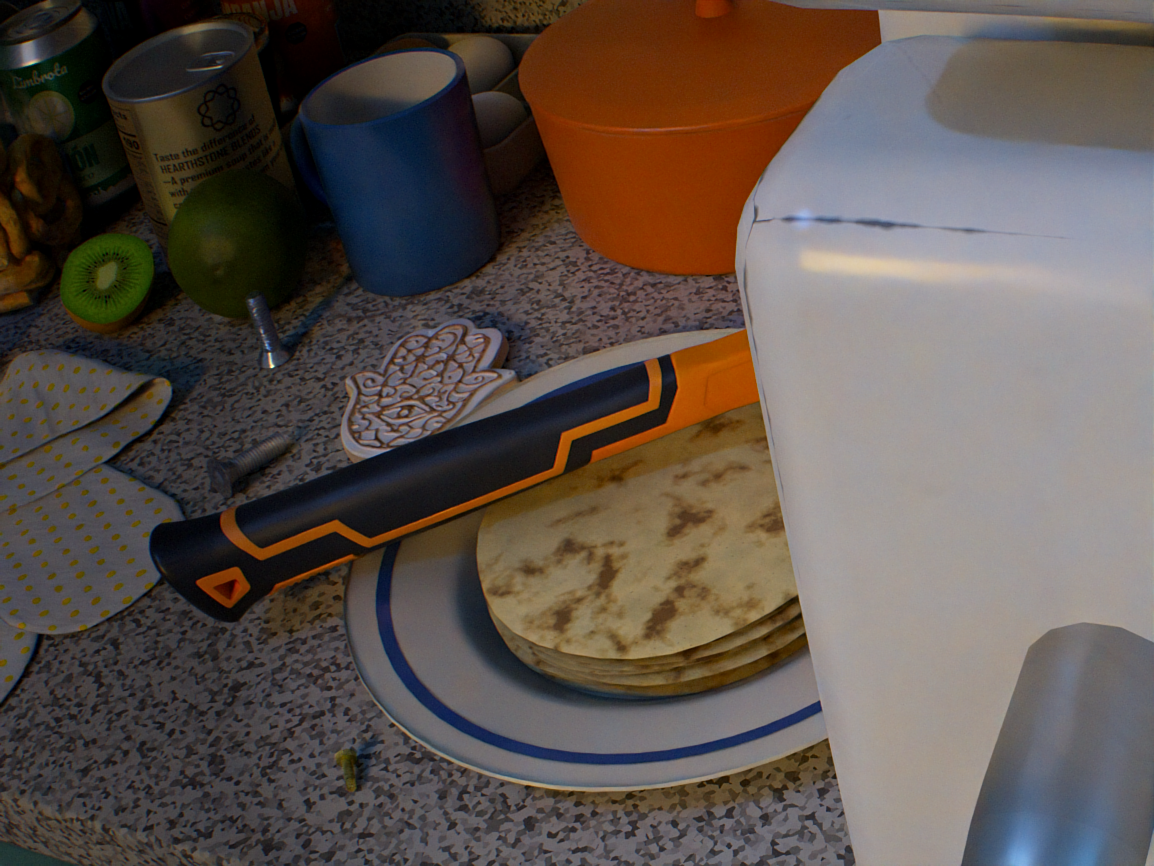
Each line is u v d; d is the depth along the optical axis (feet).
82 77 2.603
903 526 0.660
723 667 1.793
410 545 1.949
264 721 1.816
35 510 2.120
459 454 1.852
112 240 2.449
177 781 1.748
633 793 1.726
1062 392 0.598
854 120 0.614
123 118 2.353
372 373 2.266
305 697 1.844
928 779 0.765
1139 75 0.632
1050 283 0.573
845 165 0.593
